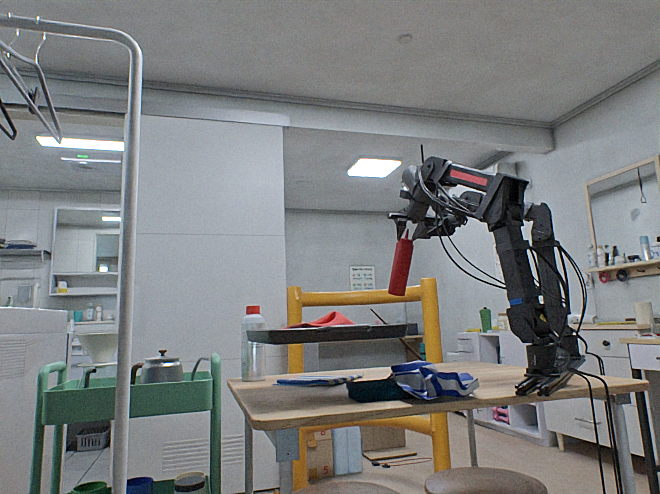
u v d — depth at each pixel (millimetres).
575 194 3346
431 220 1388
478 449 3094
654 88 2777
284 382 1174
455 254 4885
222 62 2565
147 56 2480
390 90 2953
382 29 2335
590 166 3222
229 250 2648
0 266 4005
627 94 2951
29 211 4149
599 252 3027
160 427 2379
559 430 2916
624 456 971
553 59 2674
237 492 2425
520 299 1015
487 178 1110
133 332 2426
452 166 1204
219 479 1141
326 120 3034
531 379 932
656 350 2112
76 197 4281
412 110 3222
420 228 1394
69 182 4072
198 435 2422
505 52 2583
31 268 4069
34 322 1721
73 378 3502
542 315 1012
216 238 2639
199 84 2785
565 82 2944
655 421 2331
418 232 1401
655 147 2766
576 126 3345
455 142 3337
